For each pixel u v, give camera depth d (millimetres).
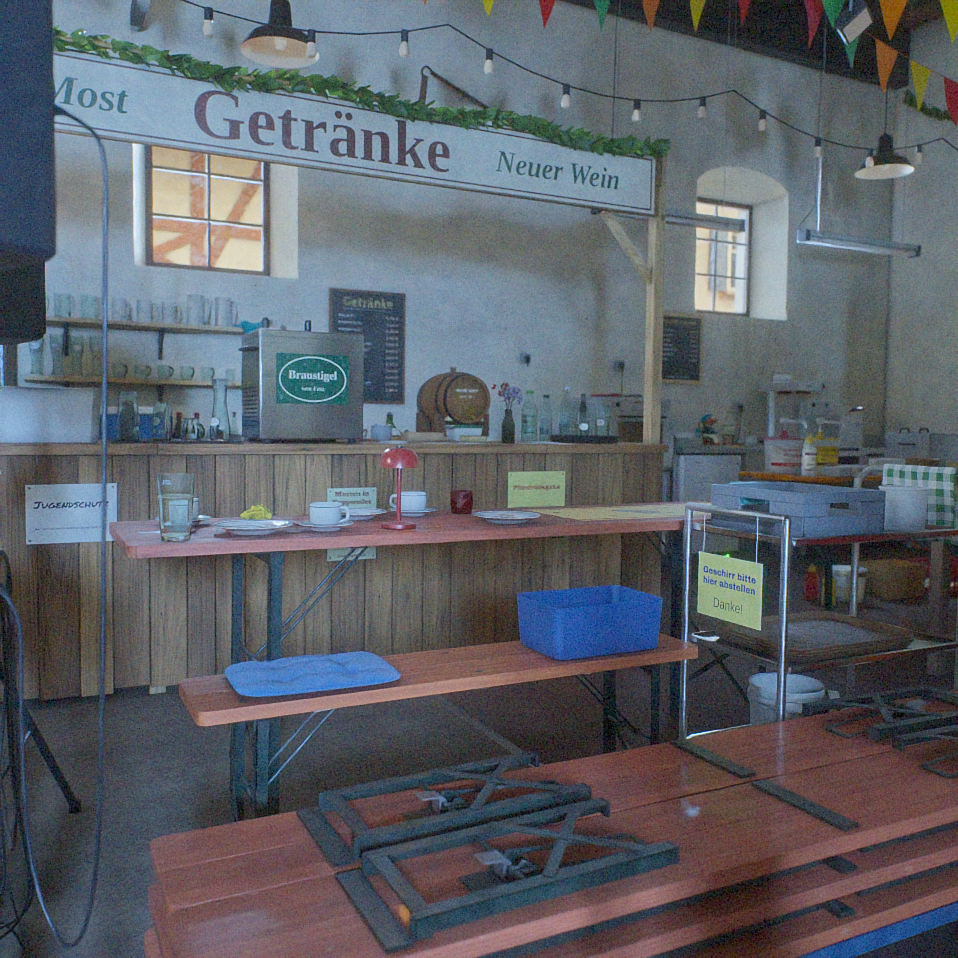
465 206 6364
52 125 1006
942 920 1667
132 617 3346
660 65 7063
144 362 5461
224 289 5648
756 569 2294
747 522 2439
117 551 3310
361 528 2313
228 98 3391
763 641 2391
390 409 6189
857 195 8096
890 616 4991
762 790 1719
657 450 4374
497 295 6512
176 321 5358
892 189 8298
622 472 4307
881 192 8239
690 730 3086
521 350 6628
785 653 2228
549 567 4151
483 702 3362
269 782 1898
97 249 5310
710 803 1663
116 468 3292
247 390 3720
